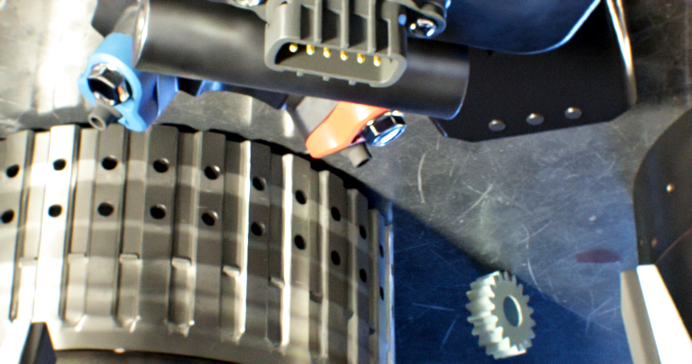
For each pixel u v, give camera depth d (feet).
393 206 2.263
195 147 2.038
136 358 1.918
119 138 2.015
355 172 2.173
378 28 1.005
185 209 1.996
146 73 1.216
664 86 1.970
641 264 2.133
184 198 2.003
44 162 2.022
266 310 1.970
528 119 1.830
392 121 1.264
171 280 1.944
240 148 2.068
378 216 2.234
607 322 2.639
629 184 2.202
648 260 2.082
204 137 2.039
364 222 2.180
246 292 1.964
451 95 1.104
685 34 1.864
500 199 2.243
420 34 1.039
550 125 1.848
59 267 1.932
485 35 1.086
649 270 0.575
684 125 2.017
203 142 2.035
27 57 1.913
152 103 1.262
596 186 2.208
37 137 2.044
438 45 1.104
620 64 1.729
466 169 2.165
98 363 1.911
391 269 2.289
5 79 1.958
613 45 1.695
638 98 1.996
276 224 2.048
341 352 2.036
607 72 1.744
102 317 1.897
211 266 1.959
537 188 2.213
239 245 1.999
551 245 2.376
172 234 1.970
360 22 1.002
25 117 2.041
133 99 1.227
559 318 2.623
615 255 2.407
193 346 1.900
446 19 1.069
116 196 1.975
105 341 1.881
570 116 1.823
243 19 1.064
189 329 1.909
